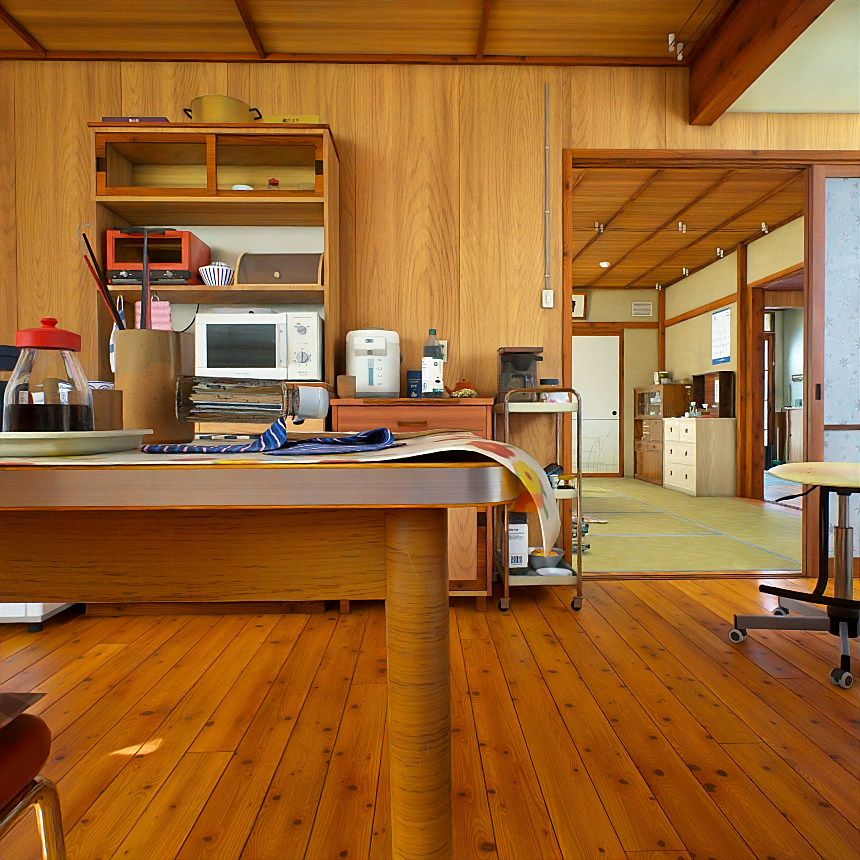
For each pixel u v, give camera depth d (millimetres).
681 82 2699
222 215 2504
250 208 2422
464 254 2687
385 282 2681
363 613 2285
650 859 1008
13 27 2413
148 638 2032
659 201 4459
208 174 2344
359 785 1215
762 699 1578
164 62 2644
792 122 2713
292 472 377
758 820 1105
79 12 2365
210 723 1464
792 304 6371
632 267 6421
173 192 2343
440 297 2688
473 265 2689
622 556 3205
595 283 7182
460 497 379
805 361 2798
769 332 8898
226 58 2626
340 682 1689
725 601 2417
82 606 2382
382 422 2244
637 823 1098
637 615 2250
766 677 1711
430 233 2682
